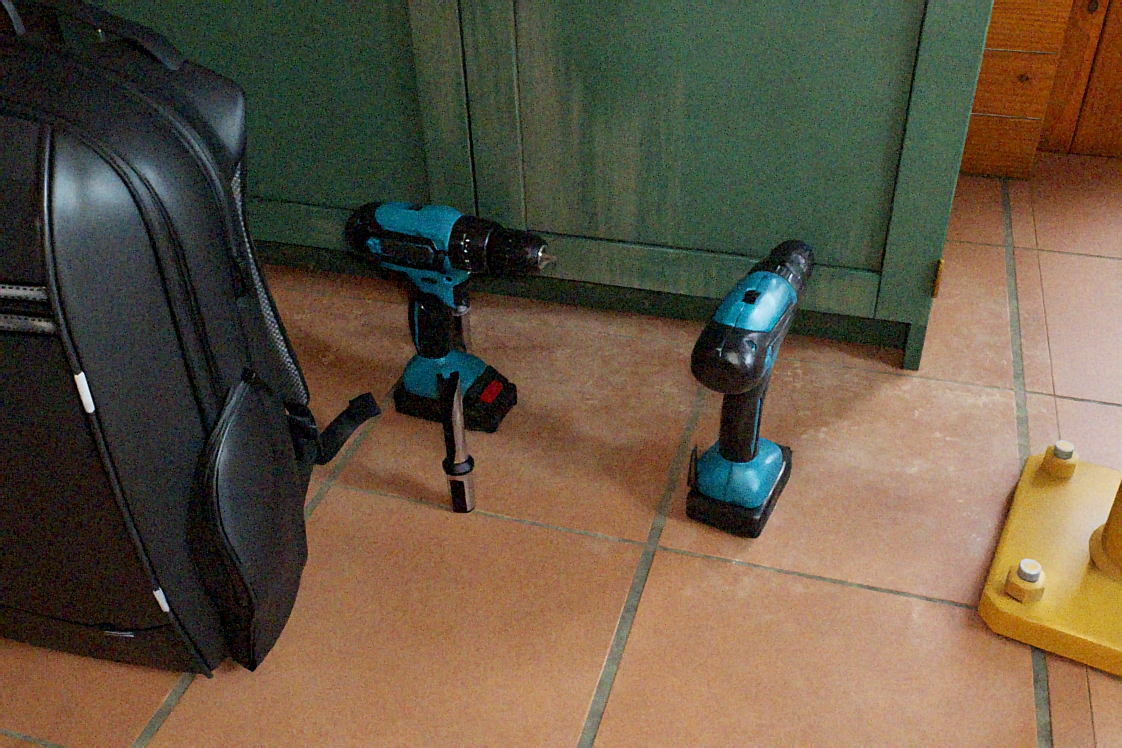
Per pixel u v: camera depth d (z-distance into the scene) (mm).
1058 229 1419
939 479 1021
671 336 1239
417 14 1078
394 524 995
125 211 641
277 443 827
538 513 1001
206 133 731
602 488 1027
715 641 869
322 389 1175
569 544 966
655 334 1244
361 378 1190
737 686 832
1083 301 1272
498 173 1157
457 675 850
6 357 656
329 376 1195
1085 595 854
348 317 1296
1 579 801
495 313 1293
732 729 800
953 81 960
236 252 735
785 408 1120
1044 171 1564
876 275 1093
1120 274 1320
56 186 618
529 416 1124
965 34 934
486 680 845
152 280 667
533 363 1203
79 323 644
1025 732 790
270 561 797
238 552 761
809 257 940
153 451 711
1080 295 1283
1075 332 1219
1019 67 1455
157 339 684
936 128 988
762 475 949
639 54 1039
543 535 977
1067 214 1452
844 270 1102
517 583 929
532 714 817
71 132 628
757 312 843
